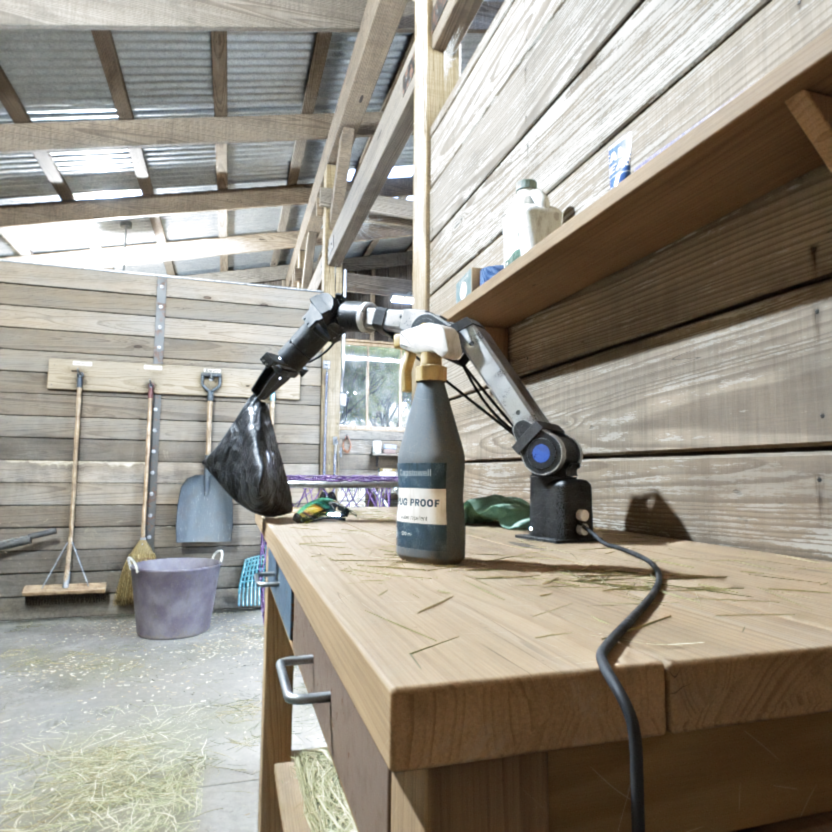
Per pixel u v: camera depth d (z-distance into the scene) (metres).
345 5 3.416
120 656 3.078
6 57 3.397
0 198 4.881
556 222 1.142
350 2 3.427
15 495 3.766
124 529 3.929
